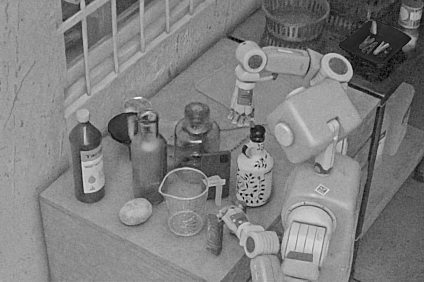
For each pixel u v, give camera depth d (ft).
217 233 7.454
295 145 5.998
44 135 7.810
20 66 7.100
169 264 7.604
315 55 7.047
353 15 10.065
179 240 7.734
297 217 6.180
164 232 7.789
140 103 8.405
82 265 8.373
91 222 7.851
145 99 8.446
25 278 8.548
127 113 8.218
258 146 7.603
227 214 6.981
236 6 9.778
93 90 8.245
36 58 7.230
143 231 7.788
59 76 7.613
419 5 9.864
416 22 9.957
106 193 8.077
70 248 8.304
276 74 7.099
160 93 9.041
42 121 7.693
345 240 6.396
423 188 12.418
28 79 7.265
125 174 8.246
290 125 5.937
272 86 9.166
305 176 6.290
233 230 6.936
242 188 7.872
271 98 9.035
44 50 7.273
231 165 8.373
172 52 9.056
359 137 9.046
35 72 7.303
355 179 6.354
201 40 9.455
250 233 6.690
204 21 9.327
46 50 7.295
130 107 8.360
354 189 6.297
